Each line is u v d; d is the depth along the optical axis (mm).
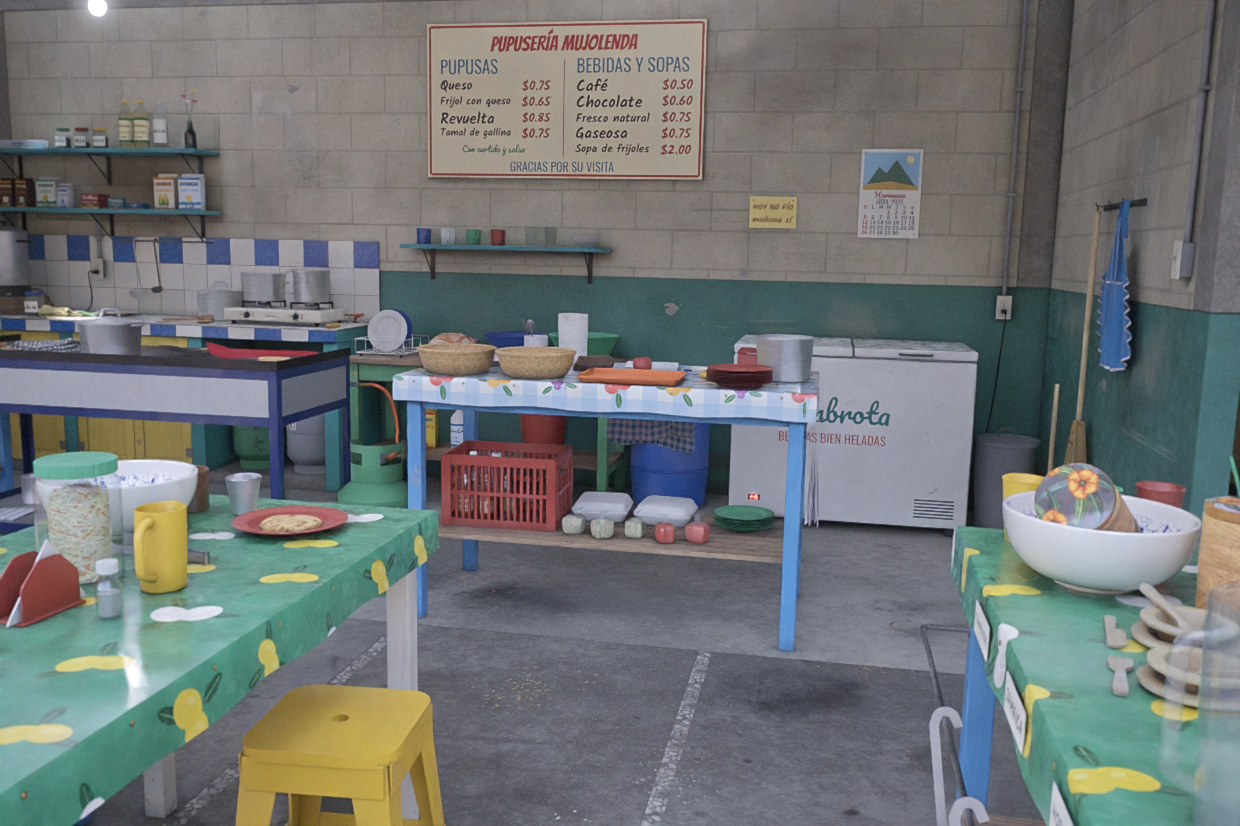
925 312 5422
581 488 5833
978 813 1314
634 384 3484
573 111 5602
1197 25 3298
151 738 1315
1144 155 3794
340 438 5596
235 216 6077
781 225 5492
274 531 2045
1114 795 1000
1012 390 5396
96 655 1439
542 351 3784
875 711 3065
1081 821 977
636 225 5642
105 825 2384
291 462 6063
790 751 2808
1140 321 3739
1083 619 1486
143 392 3812
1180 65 3443
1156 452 3486
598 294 5736
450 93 5716
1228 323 3053
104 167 6191
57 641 1486
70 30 6105
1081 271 4656
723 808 2513
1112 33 4332
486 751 2772
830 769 2715
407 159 5831
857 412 4950
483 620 3742
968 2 5170
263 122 5961
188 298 6200
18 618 1541
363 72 5807
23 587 1536
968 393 4842
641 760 2741
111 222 6227
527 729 2903
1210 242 3088
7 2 6156
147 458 5820
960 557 1882
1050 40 5125
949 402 4864
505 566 4380
